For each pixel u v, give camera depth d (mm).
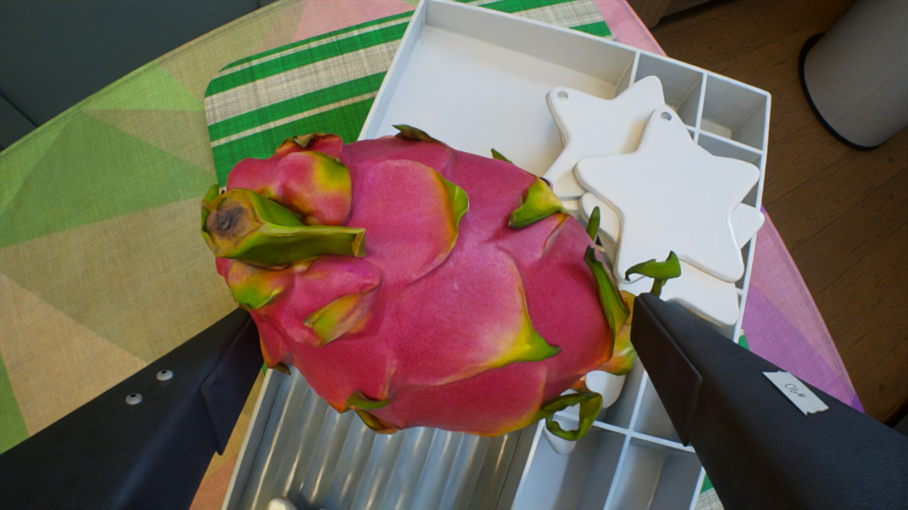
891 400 1228
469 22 295
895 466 69
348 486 248
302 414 254
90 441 82
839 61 1263
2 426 302
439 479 250
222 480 306
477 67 303
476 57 305
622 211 226
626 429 223
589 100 252
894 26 1050
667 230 222
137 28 632
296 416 252
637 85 254
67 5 532
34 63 573
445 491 247
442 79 300
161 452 86
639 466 255
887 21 1065
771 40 1480
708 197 225
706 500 313
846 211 1355
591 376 245
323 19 384
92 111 361
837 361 339
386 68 374
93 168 350
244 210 98
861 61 1185
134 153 354
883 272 1317
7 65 547
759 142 260
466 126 294
